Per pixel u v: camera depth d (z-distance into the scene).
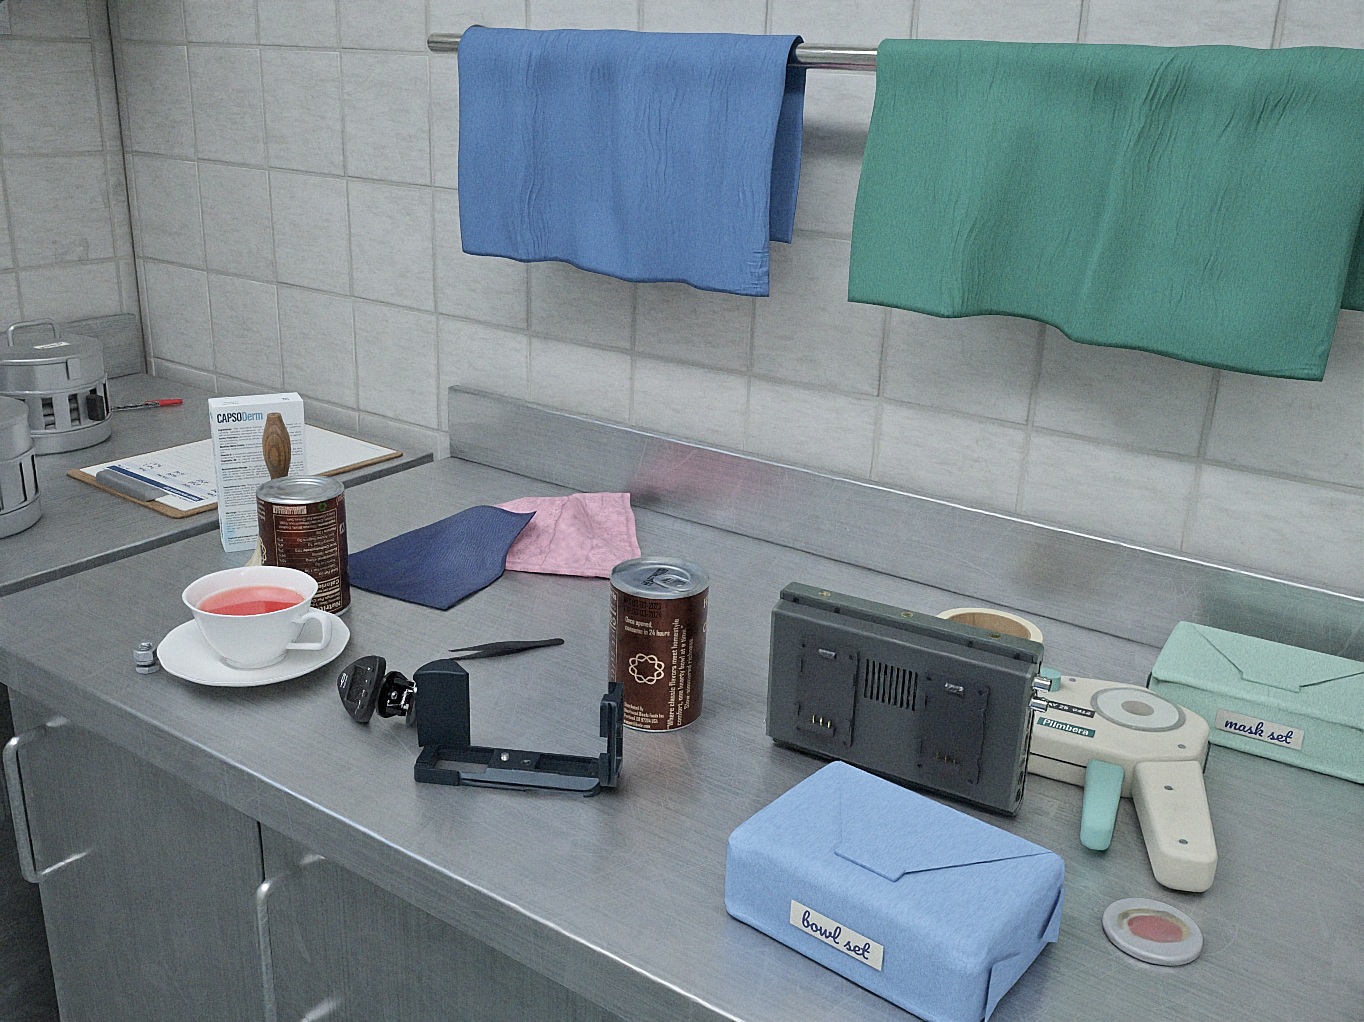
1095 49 0.969
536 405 1.494
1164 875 0.787
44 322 1.559
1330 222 0.898
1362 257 0.928
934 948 0.658
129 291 1.911
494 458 1.547
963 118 1.030
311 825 0.858
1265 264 0.929
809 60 1.105
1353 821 0.877
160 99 1.773
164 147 1.795
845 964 0.700
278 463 1.173
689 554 1.305
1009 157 1.020
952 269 1.058
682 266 1.237
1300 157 0.899
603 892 0.772
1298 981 0.719
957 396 1.203
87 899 1.148
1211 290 0.957
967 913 0.670
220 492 1.243
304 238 1.675
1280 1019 0.689
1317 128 0.890
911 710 0.866
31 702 1.110
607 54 1.216
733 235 1.187
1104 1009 0.691
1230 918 0.771
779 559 1.301
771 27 1.216
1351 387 1.009
